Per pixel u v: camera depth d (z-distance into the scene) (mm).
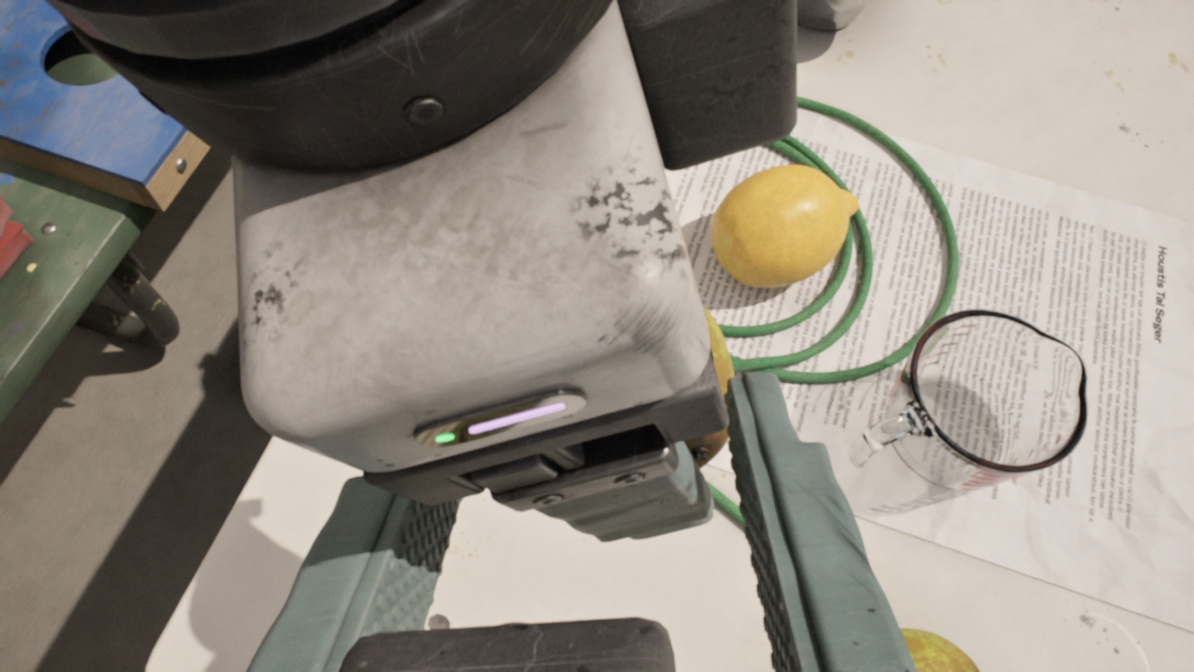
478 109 81
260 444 1249
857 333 545
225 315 1342
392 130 80
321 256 84
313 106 75
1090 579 480
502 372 79
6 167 910
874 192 597
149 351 1308
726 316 546
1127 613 473
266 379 81
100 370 1290
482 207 81
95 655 1109
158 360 1301
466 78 77
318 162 84
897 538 486
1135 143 630
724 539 481
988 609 470
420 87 76
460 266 80
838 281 553
